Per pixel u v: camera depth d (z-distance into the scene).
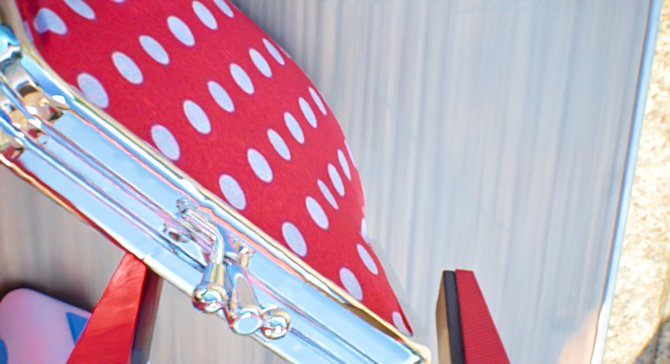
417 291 0.364
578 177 0.359
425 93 0.334
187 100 0.248
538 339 0.384
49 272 0.332
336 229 0.267
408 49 0.327
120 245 0.233
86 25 0.238
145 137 0.232
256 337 0.250
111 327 0.236
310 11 0.315
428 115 0.338
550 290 0.376
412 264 0.359
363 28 0.321
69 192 0.225
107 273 0.337
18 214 0.322
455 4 0.324
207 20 0.272
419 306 0.367
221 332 0.354
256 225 0.245
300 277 0.246
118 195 0.228
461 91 0.336
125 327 0.236
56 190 0.225
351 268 0.265
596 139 0.354
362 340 0.257
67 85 0.219
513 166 0.352
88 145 0.222
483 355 0.241
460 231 0.358
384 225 0.351
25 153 0.220
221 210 0.236
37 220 0.324
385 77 0.329
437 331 0.261
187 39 0.261
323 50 0.321
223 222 0.236
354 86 0.328
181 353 0.355
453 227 0.357
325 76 0.325
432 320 0.370
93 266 0.335
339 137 0.304
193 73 0.255
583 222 0.367
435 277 0.363
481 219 0.358
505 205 0.357
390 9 0.320
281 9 0.313
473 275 0.263
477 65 0.334
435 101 0.336
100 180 0.226
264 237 0.242
